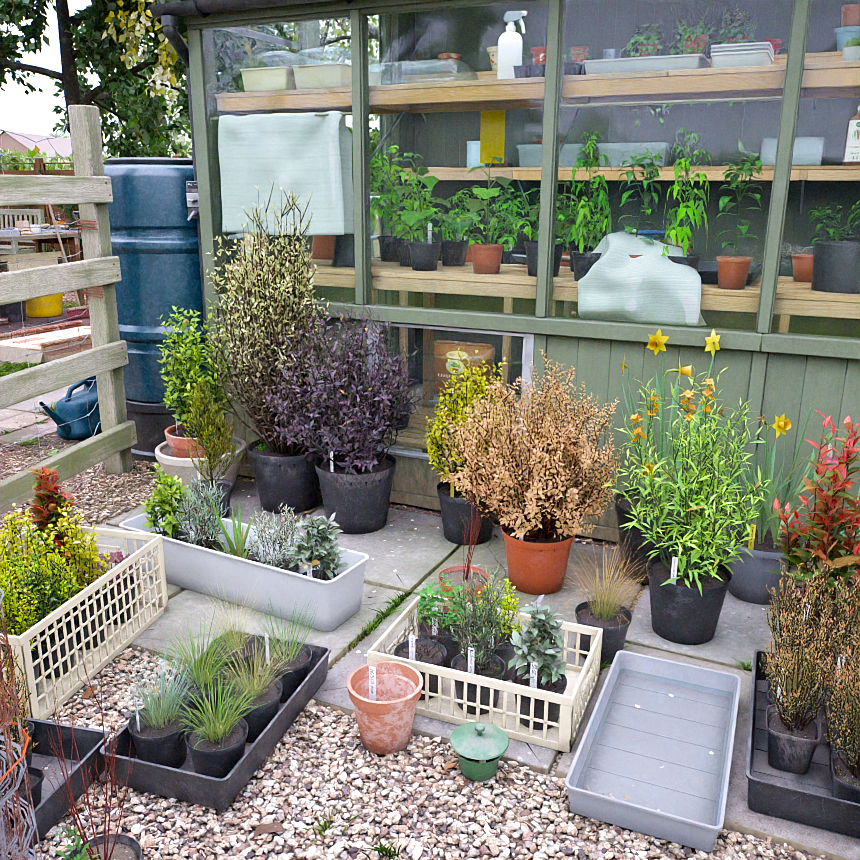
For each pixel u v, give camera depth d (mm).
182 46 3213
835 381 2543
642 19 4295
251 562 2400
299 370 2991
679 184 2765
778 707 1790
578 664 2205
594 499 2403
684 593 2236
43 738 1822
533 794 1731
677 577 2185
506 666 2097
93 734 1790
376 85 2999
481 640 1952
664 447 2721
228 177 3331
